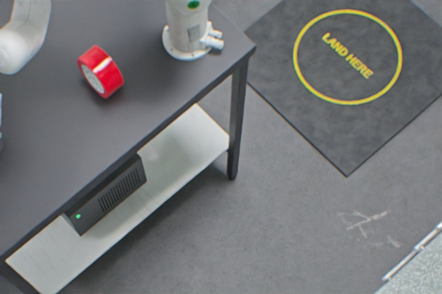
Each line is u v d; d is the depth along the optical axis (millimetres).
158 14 1560
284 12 2413
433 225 2182
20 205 1455
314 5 2413
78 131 1493
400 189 2222
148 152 2064
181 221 2239
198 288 2175
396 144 2264
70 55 1546
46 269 1985
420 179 2226
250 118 2323
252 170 2272
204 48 1510
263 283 2166
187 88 1505
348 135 2272
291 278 2165
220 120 2328
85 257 1987
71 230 2012
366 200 2219
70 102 1514
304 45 2373
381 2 2399
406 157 2250
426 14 2375
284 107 2314
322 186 2241
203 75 1511
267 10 2432
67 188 1459
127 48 1541
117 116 1497
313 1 2417
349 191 2231
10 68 1190
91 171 1466
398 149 2259
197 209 2247
